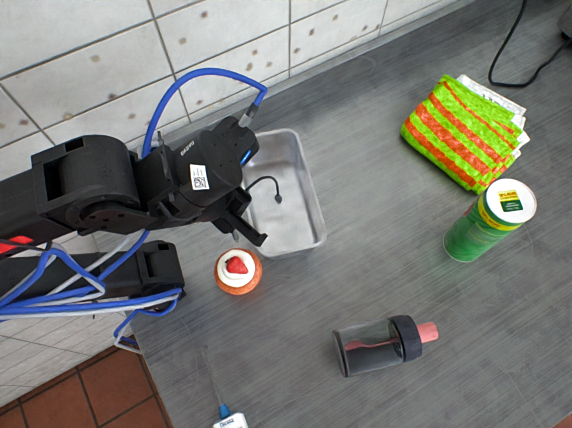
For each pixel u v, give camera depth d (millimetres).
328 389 648
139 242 534
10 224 351
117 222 374
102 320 1290
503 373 658
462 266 726
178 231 750
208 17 586
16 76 513
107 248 737
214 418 632
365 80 886
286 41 706
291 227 753
